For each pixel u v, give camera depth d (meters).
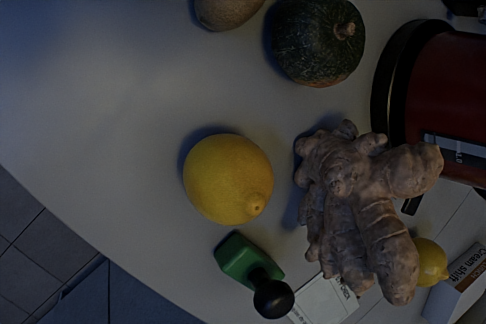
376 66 0.246
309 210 0.225
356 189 0.175
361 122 0.258
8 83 0.150
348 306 0.344
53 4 0.147
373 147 0.177
